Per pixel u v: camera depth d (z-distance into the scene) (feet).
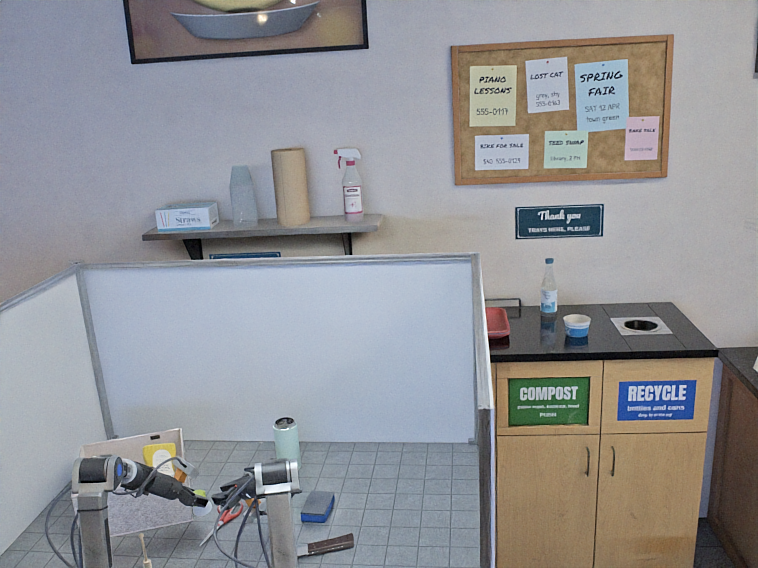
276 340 7.736
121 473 5.098
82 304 7.822
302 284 7.505
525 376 8.028
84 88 9.171
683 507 8.347
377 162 9.119
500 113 8.759
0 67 9.185
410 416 7.816
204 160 9.316
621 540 8.557
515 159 8.910
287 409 7.976
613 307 9.194
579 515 8.504
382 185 9.202
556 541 8.642
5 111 9.358
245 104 9.049
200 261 7.509
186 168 9.370
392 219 9.325
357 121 8.986
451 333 7.468
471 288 7.294
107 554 4.895
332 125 9.030
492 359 7.950
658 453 8.165
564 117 8.704
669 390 7.918
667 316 8.752
